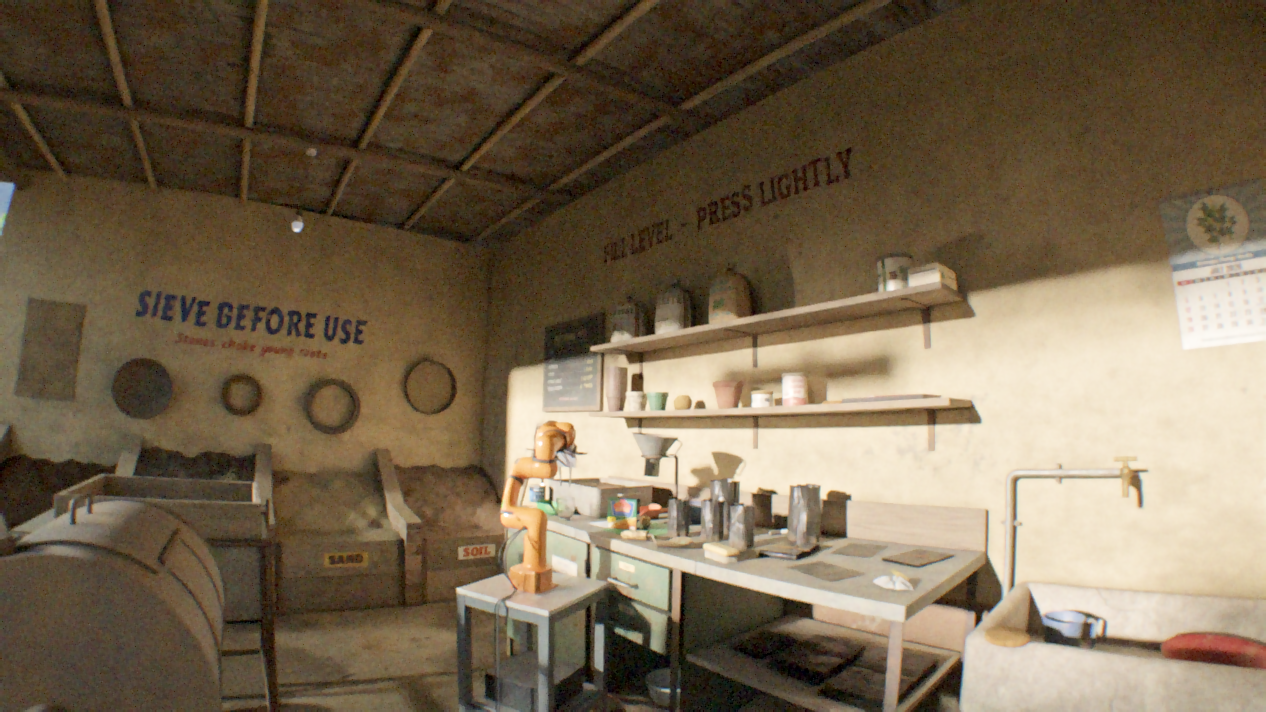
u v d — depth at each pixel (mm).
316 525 3171
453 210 4200
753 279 2450
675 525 1980
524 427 4014
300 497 3345
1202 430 1048
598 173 3627
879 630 1738
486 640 2713
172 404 3113
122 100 2059
